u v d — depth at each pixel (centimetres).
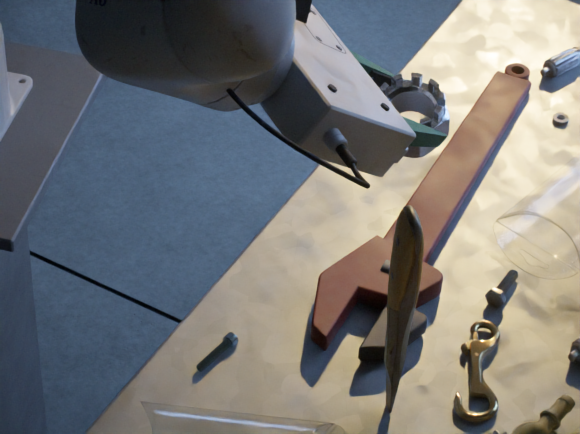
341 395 108.0
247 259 117.0
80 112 124.1
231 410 106.7
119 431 105.0
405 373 109.6
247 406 107.0
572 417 107.4
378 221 120.5
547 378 109.8
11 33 283.5
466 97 131.7
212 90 90.1
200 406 106.8
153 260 243.9
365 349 109.2
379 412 107.0
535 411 107.7
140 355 229.9
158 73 86.3
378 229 119.9
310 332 112.0
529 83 131.8
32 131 122.3
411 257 95.6
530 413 107.5
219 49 83.2
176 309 236.7
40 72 127.5
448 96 131.7
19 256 135.1
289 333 111.9
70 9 289.3
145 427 105.3
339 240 118.8
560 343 112.2
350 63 99.2
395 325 100.8
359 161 95.4
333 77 94.9
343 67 97.7
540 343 112.2
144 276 241.3
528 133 128.6
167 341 110.9
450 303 114.6
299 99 92.2
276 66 91.2
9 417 141.1
